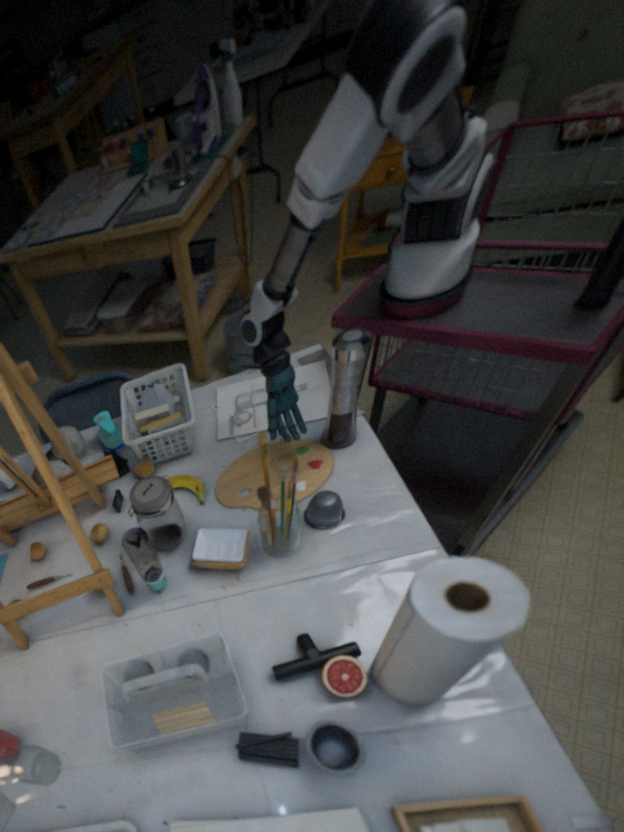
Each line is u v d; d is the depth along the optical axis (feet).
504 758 2.053
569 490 4.791
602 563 4.339
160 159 7.058
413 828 2.030
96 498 3.669
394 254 2.902
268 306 2.620
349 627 2.604
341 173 1.925
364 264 8.012
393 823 2.081
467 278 2.883
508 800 1.915
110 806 2.587
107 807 2.590
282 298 2.580
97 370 9.501
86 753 2.801
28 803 2.775
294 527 3.076
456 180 2.316
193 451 3.816
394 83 1.635
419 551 2.677
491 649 1.623
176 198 5.934
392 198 8.728
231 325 7.252
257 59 8.509
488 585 1.609
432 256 2.780
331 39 13.703
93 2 15.559
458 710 2.210
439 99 1.812
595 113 3.242
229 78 6.165
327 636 2.623
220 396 4.020
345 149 1.851
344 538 2.898
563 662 4.060
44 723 3.017
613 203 5.268
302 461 3.314
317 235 2.203
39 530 4.029
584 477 4.802
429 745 2.182
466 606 1.749
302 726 2.429
